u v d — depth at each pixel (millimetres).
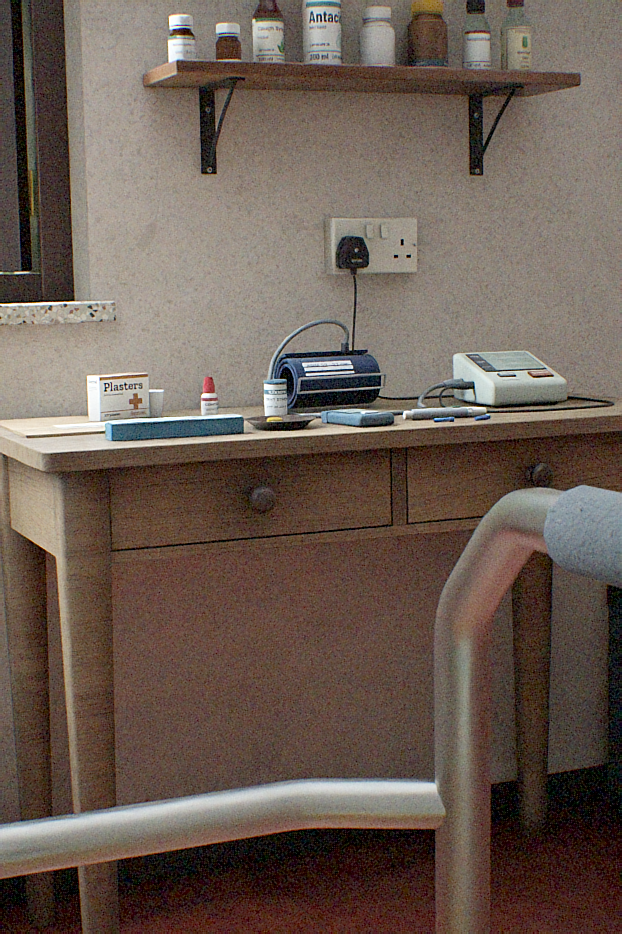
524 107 2551
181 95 2324
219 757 2460
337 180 2436
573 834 2588
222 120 2282
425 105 2482
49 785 2243
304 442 1927
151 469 1891
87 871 1914
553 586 2669
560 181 2592
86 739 1892
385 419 2021
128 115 2296
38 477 1993
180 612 2409
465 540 2592
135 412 2169
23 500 2087
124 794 2404
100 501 1864
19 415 2280
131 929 2250
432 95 2485
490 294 2562
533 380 2259
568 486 2125
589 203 2618
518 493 615
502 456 2080
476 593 650
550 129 2574
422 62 2388
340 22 2333
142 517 1893
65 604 1883
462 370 2326
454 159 2511
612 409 2181
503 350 2583
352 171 2444
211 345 2384
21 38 2352
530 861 2474
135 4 2283
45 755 2235
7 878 2339
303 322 2439
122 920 2282
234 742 2467
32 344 2276
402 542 2546
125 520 1885
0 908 2334
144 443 1877
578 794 2728
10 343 2263
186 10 2313
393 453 2016
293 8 2378
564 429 2071
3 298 2348
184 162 2337
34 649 2210
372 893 2362
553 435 2065
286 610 2478
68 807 2371
